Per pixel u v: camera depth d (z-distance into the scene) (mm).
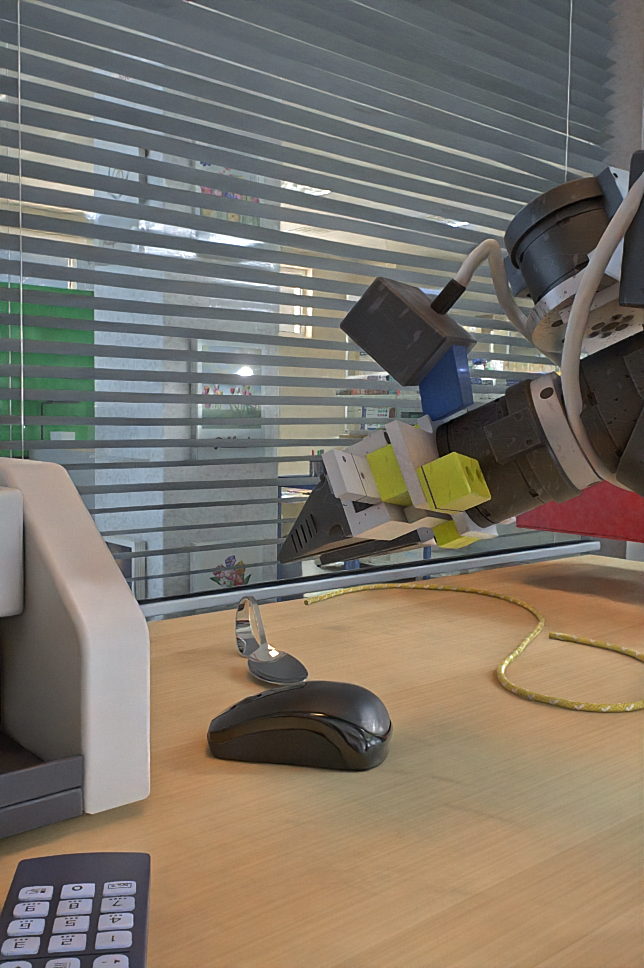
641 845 407
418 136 1079
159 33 853
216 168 1260
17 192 772
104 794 416
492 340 1185
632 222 381
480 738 540
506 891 366
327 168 991
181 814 432
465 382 464
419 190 1085
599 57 1276
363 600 937
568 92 1225
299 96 956
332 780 475
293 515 7433
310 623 831
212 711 582
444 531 456
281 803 446
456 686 643
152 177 1242
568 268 430
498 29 1144
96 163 824
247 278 934
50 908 309
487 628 820
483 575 1093
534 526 1010
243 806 442
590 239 428
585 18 1252
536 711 590
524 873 380
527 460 428
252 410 1316
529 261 449
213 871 379
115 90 825
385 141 1036
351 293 1028
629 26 1331
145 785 430
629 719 577
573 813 439
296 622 834
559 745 530
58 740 428
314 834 413
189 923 340
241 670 676
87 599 422
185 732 543
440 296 467
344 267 1012
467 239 1146
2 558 440
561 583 1047
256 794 456
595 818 434
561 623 844
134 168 845
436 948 326
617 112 1351
